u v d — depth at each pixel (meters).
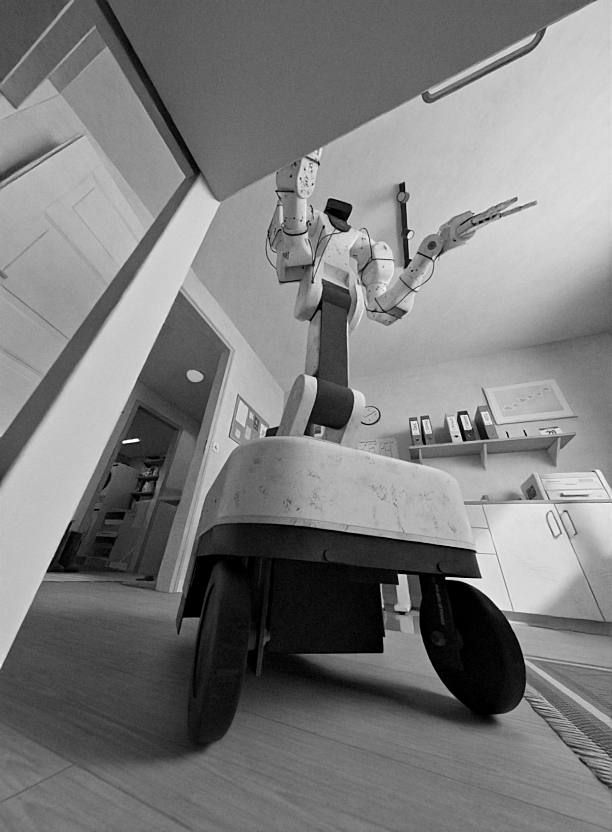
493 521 1.867
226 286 2.529
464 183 1.752
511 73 1.365
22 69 0.937
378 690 0.489
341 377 0.796
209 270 2.404
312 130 0.379
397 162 1.688
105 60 1.426
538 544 1.719
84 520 3.030
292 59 0.328
